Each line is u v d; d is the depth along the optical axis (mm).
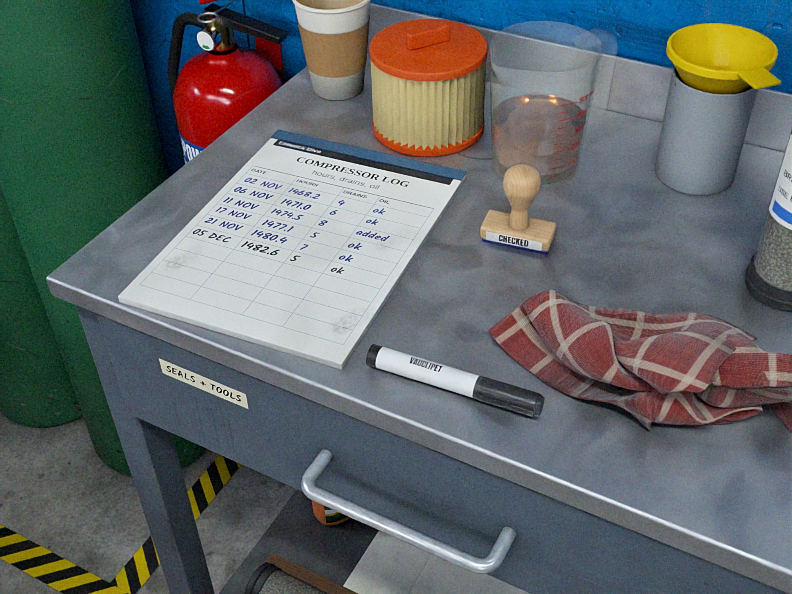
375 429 718
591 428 676
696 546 614
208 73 1189
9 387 1739
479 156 940
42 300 1497
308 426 761
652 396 660
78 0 1156
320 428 754
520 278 800
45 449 1779
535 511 682
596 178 907
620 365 678
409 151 939
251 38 1303
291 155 935
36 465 1751
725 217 857
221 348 747
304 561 1317
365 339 749
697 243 830
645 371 647
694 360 639
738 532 609
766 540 604
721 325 675
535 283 795
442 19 1034
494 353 734
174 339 772
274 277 797
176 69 1258
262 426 795
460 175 901
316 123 993
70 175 1285
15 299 1603
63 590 1554
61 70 1191
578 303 728
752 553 597
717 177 870
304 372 723
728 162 862
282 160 929
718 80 798
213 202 879
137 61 1291
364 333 750
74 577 1572
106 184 1315
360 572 1301
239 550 1605
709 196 881
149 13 1369
